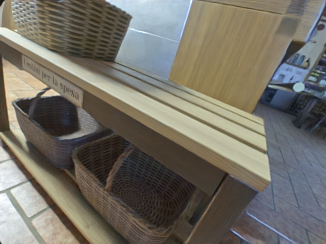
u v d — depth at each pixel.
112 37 0.463
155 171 0.597
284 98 5.194
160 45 0.620
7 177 0.554
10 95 1.053
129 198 0.529
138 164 0.632
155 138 0.220
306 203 0.965
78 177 0.440
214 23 0.507
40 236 0.436
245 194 0.169
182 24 0.559
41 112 0.691
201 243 0.215
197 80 0.578
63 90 0.312
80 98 0.288
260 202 0.851
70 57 0.406
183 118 0.235
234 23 0.479
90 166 0.525
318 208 0.953
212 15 0.504
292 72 5.293
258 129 0.311
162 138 0.214
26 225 0.446
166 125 0.199
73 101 0.302
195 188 0.491
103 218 0.443
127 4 0.654
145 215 0.492
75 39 0.392
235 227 0.659
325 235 0.759
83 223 0.423
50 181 0.501
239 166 0.164
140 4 0.624
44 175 0.514
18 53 0.384
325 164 1.752
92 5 0.373
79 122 0.777
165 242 0.443
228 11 0.480
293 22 0.410
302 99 5.072
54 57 0.340
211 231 0.202
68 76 0.283
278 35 0.433
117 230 0.416
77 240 0.455
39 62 0.327
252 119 0.378
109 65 0.457
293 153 1.758
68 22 0.358
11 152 0.653
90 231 0.411
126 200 0.519
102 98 0.249
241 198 0.172
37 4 0.349
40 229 0.450
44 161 0.563
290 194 1.002
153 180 0.603
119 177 0.597
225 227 0.190
